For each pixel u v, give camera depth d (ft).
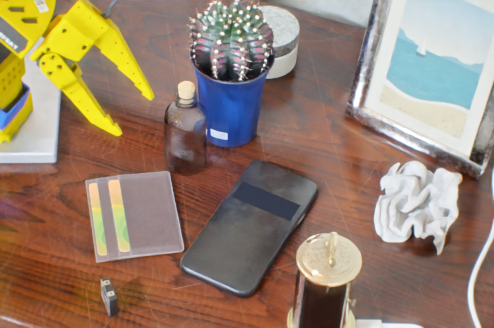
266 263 3.839
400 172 4.117
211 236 3.897
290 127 4.257
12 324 3.706
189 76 4.394
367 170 4.146
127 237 3.896
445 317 3.776
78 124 4.221
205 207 4.012
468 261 3.918
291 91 4.368
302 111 4.308
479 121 4.042
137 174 4.072
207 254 3.851
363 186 4.100
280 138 4.221
